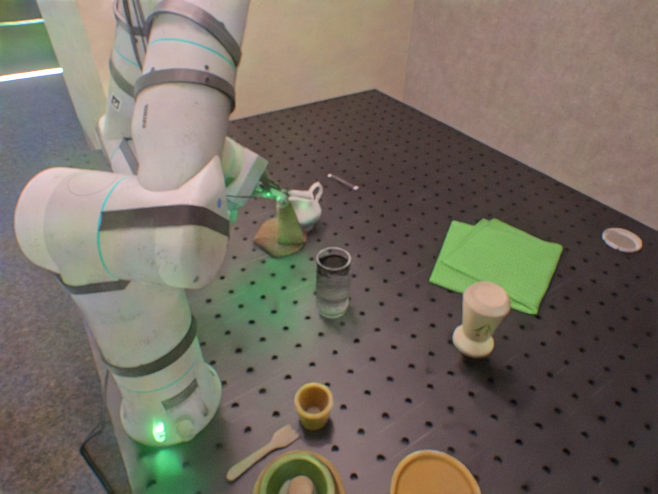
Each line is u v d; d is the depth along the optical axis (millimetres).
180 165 466
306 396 707
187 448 674
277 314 890
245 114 1800
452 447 686
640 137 1414
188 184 468
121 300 523
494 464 667
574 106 1554
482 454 678
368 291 962
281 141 1499
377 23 1934
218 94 499
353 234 1104
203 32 487
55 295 1889
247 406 731
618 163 1496
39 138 3035
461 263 1004
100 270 474
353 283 966
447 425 713
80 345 1689
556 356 826
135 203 450
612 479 654
